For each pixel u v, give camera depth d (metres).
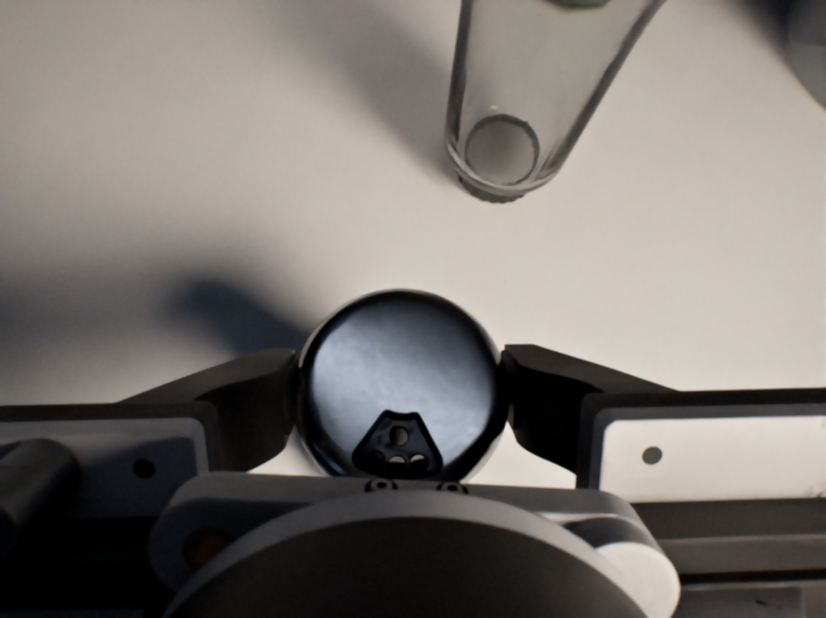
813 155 0.327
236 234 0.279
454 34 0.339
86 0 0.326
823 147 0.330
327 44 0.328
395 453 0.127
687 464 0.077
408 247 0.284
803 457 0.077
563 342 0.271
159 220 0.278
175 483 0.075
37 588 0.069
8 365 0.246
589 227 0.297
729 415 0.076
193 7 0.330
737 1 0.370
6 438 0.072
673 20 0.359
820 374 0.276
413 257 0.282
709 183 0.314
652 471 0.077
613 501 0.061
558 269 0.286
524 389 0.130
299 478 0.060
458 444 0.128
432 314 0.139
